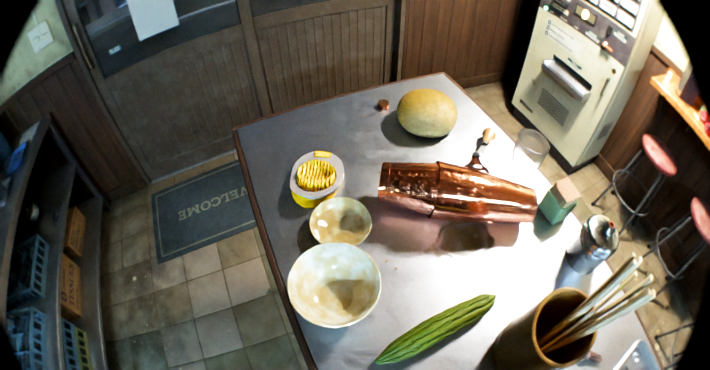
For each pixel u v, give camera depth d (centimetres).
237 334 130.1
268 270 148.6
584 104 144.4
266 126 68.8
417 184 48.5
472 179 47.7
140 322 130.3
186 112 161.9
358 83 201.4
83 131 132.3
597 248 40.3
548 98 170.0
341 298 45.5
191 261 151.1
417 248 51.1
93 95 122.3
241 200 171.9
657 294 116.8
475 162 54.5
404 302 45.9
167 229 161.7
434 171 48.7
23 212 104.8
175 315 133.9
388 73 202.8
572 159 167.9
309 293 45.1
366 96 74.0
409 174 49.1
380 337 43.0
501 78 234.6
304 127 68.1
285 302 46.4
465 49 200.3
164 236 159.0
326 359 41.3
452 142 64.7
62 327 92.6
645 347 34.0
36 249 91.4
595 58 123.7
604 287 27.2
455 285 47.1
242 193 174.7
